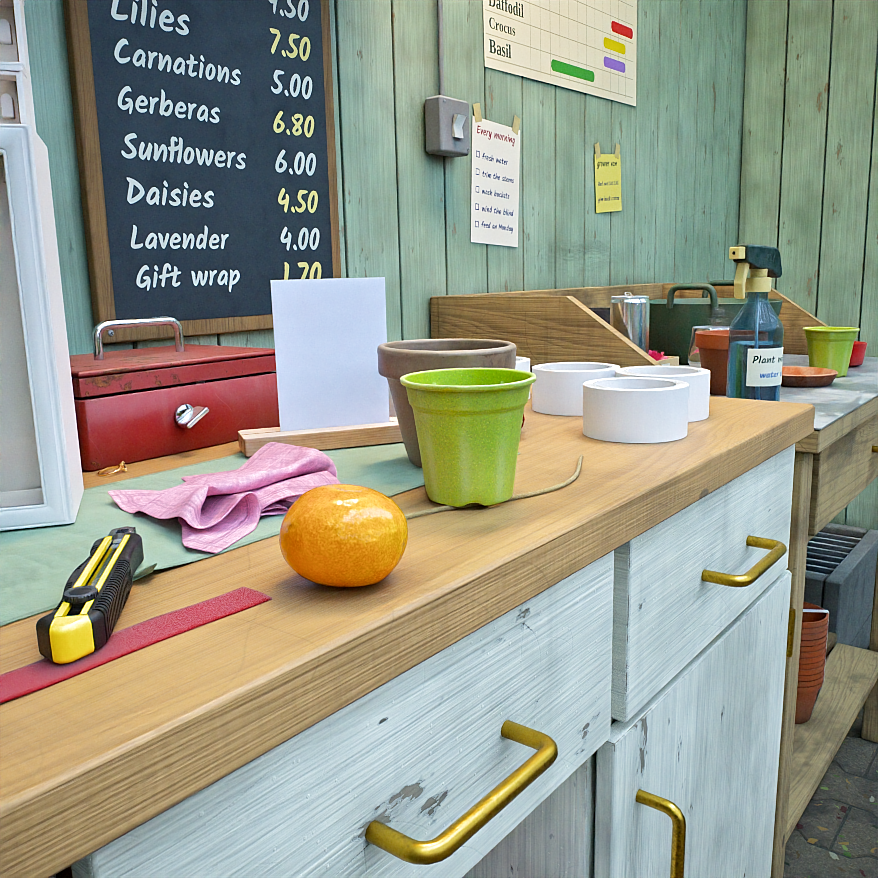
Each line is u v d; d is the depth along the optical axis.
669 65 2.004
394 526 0.421
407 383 0.558
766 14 2.322
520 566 0.487
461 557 0.477
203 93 0.988
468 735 0.481
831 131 2.272
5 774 0.276
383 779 0.424
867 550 2.194
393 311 1.318
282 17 1.067
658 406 0.768
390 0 1.240
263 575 0.456
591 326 1.203
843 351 1.464
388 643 0.400
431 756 0.455
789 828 1.267
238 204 1.045
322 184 1.151
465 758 0.481
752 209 2.437
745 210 2.450
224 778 0.341
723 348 1.278
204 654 0.362
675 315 1.696
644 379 0.846
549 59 1.587
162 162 0.956
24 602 0.422
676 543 0.700
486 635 0.485
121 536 0.471
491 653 0.491
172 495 0.564
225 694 0.329
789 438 0.896
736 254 1.082
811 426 0.962
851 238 2.288
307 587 0.437
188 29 0.963
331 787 0.393
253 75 1.042
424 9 1.301
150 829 0.315
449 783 0.471
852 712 1.587
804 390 1.342
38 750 0.290
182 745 0.311
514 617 0.507
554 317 1.238
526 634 0.521
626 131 1.864
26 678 0.341
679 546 0.706
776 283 2.432
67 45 0.867
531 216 1.599
